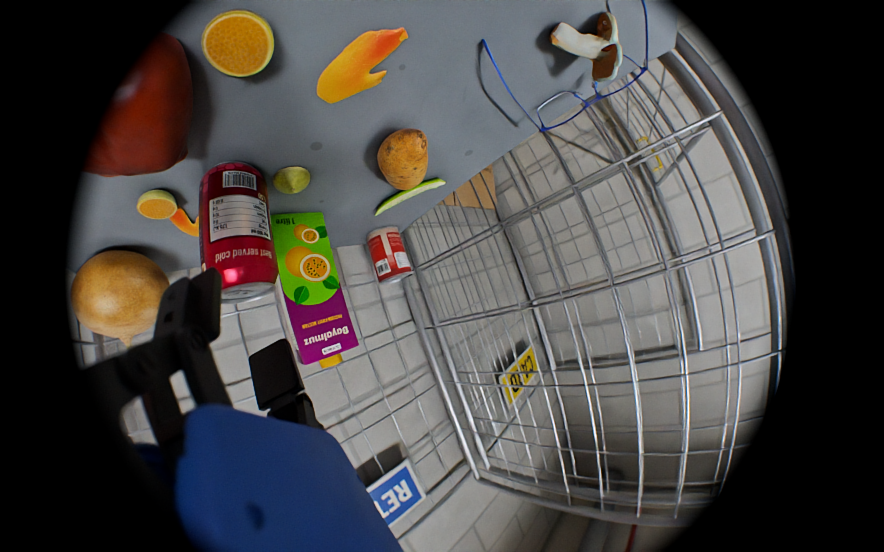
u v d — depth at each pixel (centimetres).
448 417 56.4
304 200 25.8
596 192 76.6
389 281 49.1
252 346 34.0
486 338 71.0
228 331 31.8
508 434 69.5
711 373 48.3
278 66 9.6
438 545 38.8
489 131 24.5
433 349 55.2
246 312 35.0
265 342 35.7
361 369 46.4
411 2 8.4
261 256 14.8
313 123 15.5
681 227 55.2
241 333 30.8
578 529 62.8
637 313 71.6
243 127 12.5
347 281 50.9
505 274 98.7
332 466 7.0
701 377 51.4
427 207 43.1
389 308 56.1
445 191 38.5
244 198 14.5
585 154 76.0
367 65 11.7
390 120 18.5
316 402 38.0
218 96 9.1
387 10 8.6
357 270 53.5
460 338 68.7
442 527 42.0
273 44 7.3
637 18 8.7
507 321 88.7
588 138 73.3
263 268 14.9
